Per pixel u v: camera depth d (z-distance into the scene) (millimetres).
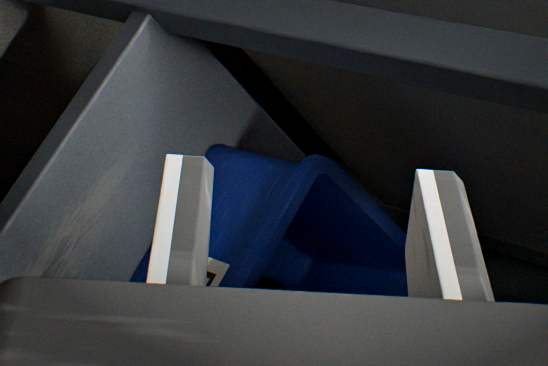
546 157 1160
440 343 202
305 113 1372
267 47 1024
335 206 1148
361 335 202
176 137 1129
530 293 1395
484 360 200
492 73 871
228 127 1170
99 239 1084
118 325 200
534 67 857
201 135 1148
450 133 1224
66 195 1056
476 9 1004
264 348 198
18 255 1031
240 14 1023
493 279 1426
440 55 901
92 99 1063
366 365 197
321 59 989
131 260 1111
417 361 199
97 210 1079
